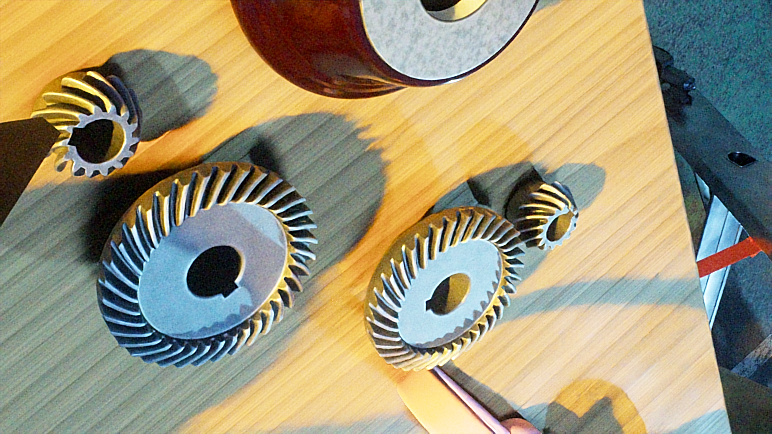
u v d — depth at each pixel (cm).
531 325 35.6
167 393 27.0
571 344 37.9
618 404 42.7
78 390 25.2
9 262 22.2
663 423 46.3
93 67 20.9
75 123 19.6
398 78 21.7
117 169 22.5
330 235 27.5
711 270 119.6
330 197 26.7
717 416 49.6
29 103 20.5
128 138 20.4
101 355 25.0
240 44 22.7
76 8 20.0
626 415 43.7
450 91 27.3
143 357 23.2
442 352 29.6
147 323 22.6
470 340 29.9
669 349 42.8
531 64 28.6
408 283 26.9
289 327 28.4
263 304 24.5
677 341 42.8
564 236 31.1
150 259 21.8
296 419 30.8
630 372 41.8
